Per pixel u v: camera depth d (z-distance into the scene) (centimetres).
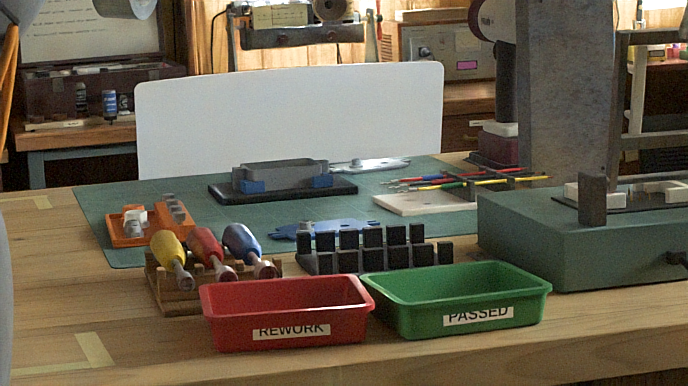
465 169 177.3
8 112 81.2
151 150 255.4
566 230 113.2
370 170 178.0
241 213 157.4
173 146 255.4
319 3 364.3
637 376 107.2
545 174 159.9
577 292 114.5
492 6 173.9
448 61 384.7
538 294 104.9
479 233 131.8
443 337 104.7
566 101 158.3
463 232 139.5
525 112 159.5
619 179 114.0
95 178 413.8
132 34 399.7
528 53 156.6
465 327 104.6
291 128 256.0
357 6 412.7
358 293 107.5
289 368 100.1
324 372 100.2
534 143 158.9
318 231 131.6
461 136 355.9
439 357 101.2
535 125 158.4
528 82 157.5
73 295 126.2
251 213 157.0
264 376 99.6
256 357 103.3
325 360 101.3
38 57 396.9
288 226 145.6
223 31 408.8
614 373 103.5
